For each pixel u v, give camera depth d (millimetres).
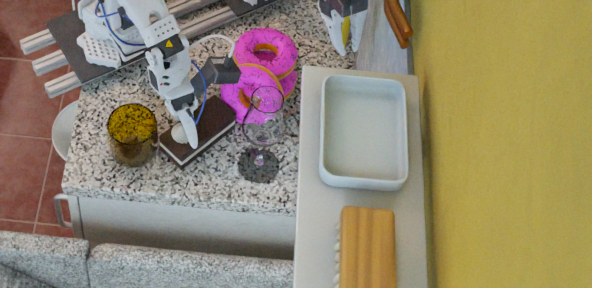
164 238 1625
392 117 1038
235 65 1481
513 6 748
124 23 1531
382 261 891
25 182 2541
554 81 633
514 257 684
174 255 1484
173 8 1722
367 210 924
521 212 679
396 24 1159
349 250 897
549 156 629
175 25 1438
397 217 968
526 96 693
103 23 1608
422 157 1012
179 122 1547
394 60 1257
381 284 877
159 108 1612
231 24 1726
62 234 2453
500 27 781
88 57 1622
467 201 838
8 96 2706
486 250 760
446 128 950
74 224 1620
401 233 957
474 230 804
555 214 606
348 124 1030
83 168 1537
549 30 653
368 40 1529
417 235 956
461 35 920
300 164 1002
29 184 2538
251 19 1735
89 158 1549
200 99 1626
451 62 954
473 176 826
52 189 2531
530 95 684
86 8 1610
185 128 1492
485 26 831
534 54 683
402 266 935
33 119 2662
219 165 1549
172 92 1476
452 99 935
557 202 604
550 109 636
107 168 1539
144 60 1672
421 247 948
